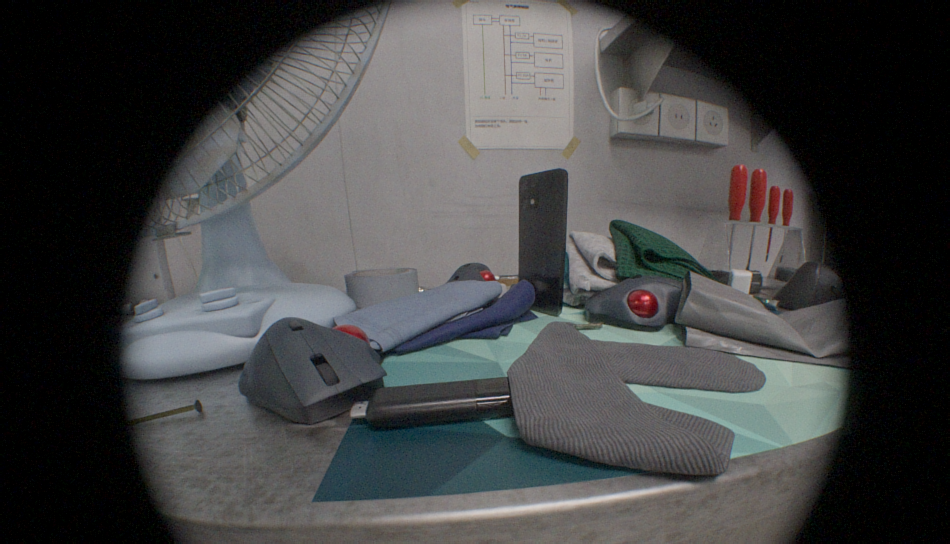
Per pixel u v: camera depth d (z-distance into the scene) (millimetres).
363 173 580
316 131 241
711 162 621
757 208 518
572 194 628
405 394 178
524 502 125
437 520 120
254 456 152
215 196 314
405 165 583
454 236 639
